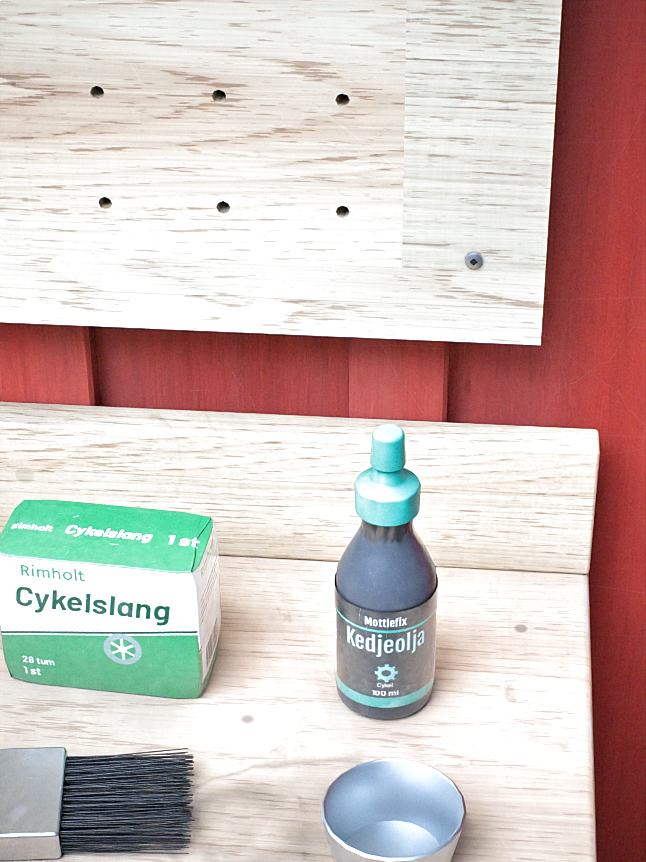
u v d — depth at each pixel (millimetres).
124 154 802
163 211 815
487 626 879
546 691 841
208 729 823
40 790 771
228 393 915
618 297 867
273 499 903
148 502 911
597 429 906
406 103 777
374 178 797
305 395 911
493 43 760
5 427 895
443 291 823
